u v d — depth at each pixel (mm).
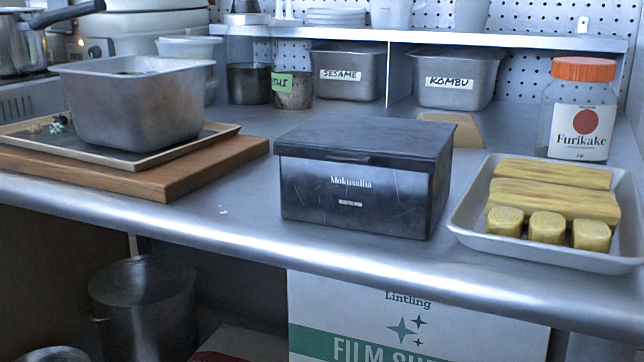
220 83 1210
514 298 434
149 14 1054
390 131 549
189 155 683
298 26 1112
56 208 631
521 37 906
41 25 874
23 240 1330
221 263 1578
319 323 652
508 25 1074
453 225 478
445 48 1117
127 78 613
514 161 622
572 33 1021
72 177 643
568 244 495
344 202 518
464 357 591
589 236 453
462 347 588
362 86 1075
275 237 521
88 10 831
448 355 598
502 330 564
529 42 903
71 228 1463
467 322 577
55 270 1432
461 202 530
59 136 752
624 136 854
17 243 1316
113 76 615
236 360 1230
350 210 519
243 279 1562
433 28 1113
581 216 499
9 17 871
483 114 996
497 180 564
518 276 444
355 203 514
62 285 1461
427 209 491
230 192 623
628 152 772
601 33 1011
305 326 661
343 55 1065
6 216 1279
